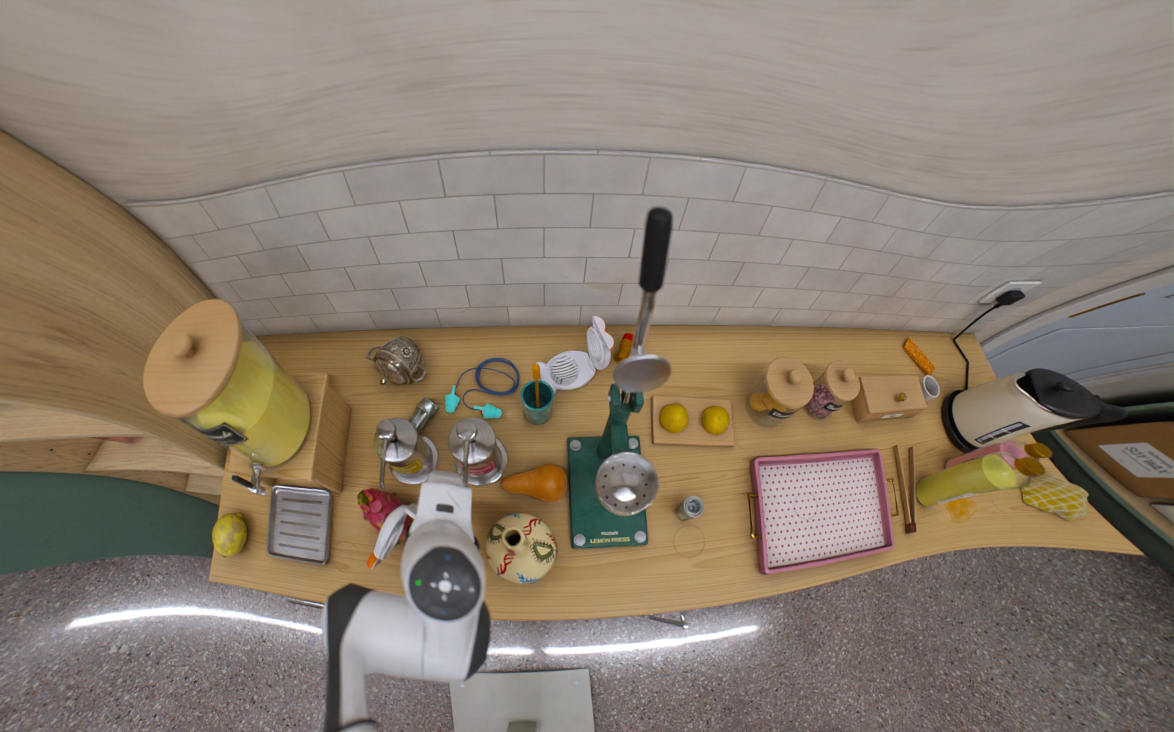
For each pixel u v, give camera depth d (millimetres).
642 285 469
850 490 841
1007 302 851
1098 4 416
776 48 433
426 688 1370
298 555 751
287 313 897
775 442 896
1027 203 634
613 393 623
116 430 647
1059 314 961
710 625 1514
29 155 498
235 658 1338
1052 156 558
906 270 808
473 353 965
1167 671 1466
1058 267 789
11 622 1395
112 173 524
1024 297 836
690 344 992
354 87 469
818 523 811
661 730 1321
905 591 1531
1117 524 1686
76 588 1431
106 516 983
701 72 479
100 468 930
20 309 478
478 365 953
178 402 453
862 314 973
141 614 1390
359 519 799
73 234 520
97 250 542
